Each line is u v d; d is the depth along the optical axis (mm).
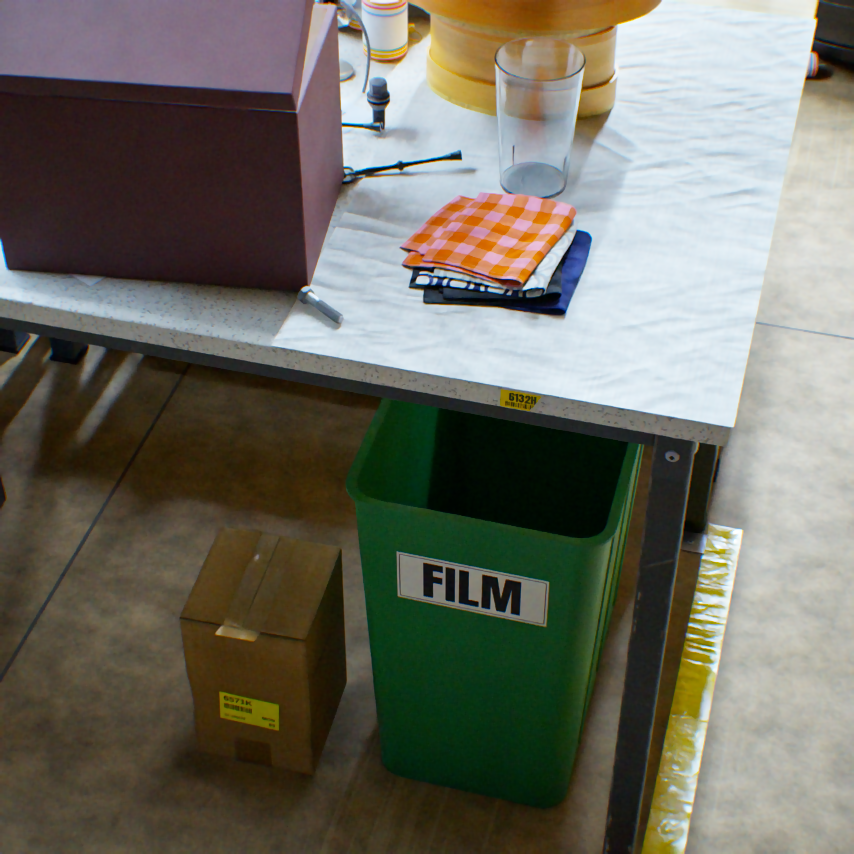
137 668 2244
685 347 1485
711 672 2241
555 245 1568
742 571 2384
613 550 1890
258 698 2034
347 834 2047
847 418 2635
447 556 1799
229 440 2590
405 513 1758
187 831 2049
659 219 1636
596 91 1760
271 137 1435
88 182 1492
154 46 1412
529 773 2029
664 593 1600
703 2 2065
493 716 1971
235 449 2574
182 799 2085
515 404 1455
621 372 1458
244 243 1514
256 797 2087
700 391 1439
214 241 1517
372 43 1857
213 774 2113
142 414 2635
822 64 3428
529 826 2057
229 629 1962
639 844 2038
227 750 2120
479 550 1778
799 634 2295
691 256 1589
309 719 2039
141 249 1534
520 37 1713
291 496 2496
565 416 1449
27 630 2294
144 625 2302
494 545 1766
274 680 2004
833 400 2668
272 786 2100
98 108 1440
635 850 2031
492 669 1911
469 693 1953
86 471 2535
